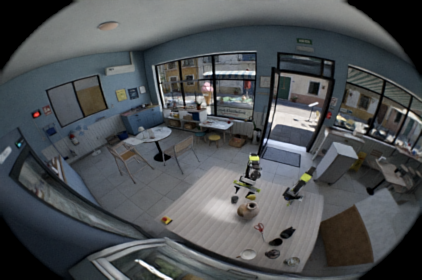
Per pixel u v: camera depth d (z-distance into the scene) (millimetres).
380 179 1393
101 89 2711
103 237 344
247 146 3100
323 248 734
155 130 2502
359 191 1389
